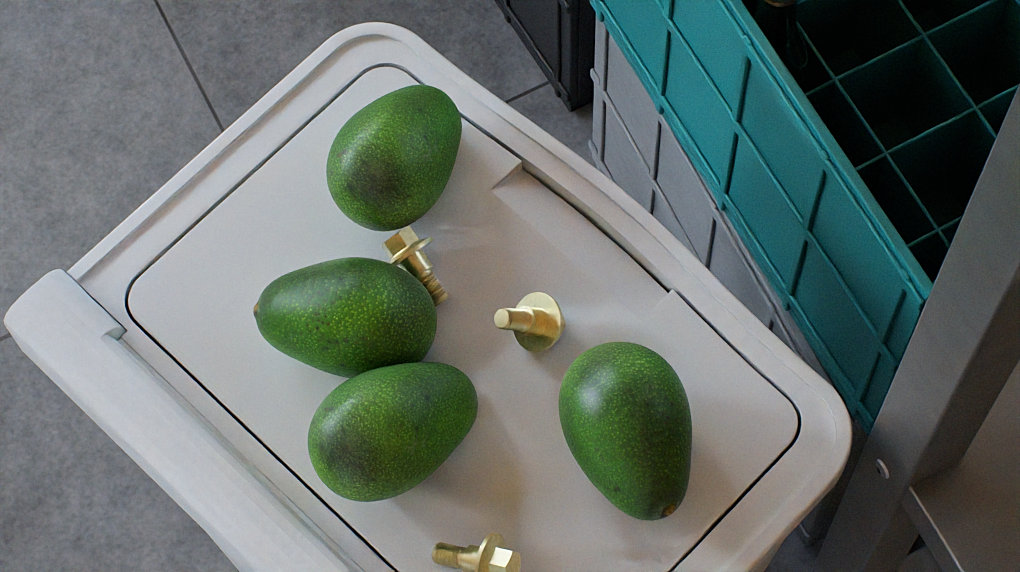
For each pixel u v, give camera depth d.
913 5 1.522
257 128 1.227
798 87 1.250
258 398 1.161
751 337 1.167
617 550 1.121
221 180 1.214
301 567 1.104
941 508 1.129
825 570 1.385
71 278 1.199
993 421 1.148
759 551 1.115
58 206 1.836
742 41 1.274
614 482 1.088
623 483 1.085
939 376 1.000
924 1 1.526
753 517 1.126
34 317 1.165
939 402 1.017
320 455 1.087
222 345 1.174
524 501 1.133
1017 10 1.419
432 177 1.157
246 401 1.160
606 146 1.767
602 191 1.203
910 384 1.046
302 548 1.108
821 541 1.699
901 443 1.104
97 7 1.915
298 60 1.888
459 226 1.199
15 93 1.882
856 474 1.211
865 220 1.221
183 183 1.211
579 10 1.700
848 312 1.341
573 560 1.120
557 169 1.211
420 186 1.151
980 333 0.924
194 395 1.162
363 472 1.081
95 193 1.840
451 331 1.174
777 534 1.119
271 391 1.162
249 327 1.178
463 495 1.136
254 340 1.175
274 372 1.167
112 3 1.916
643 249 1.190
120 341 1.177
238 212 1.206
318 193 1.210
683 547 1.121
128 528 1.719
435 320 1.140
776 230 1.401
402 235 1.166
